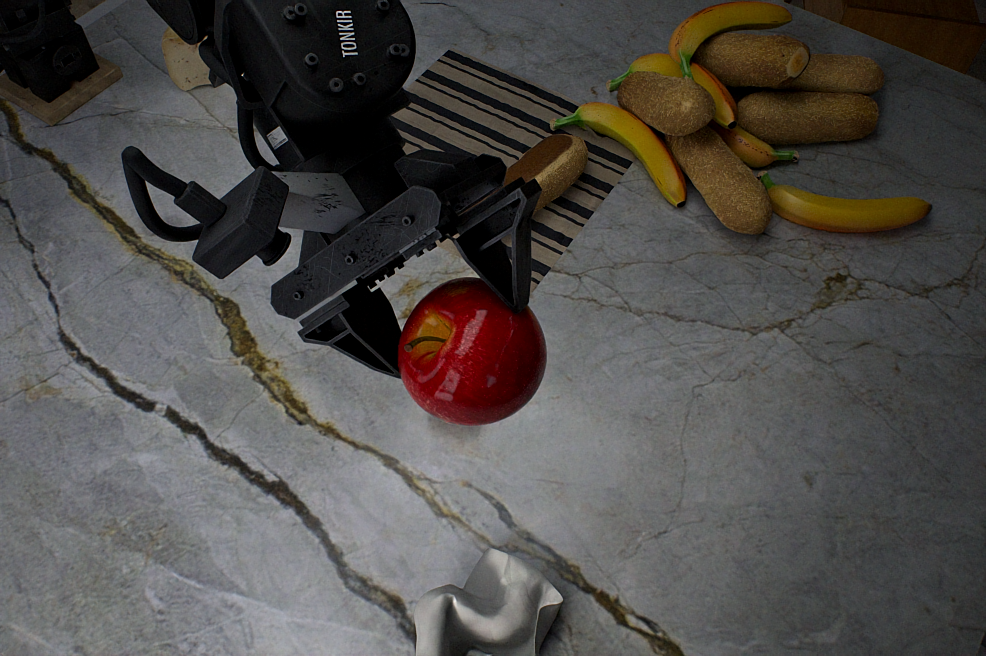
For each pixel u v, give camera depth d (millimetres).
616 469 804
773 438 825
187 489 786
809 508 784
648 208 994
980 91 1127
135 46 1152
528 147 1046
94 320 892
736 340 890
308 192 376
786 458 813
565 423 831
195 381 852
